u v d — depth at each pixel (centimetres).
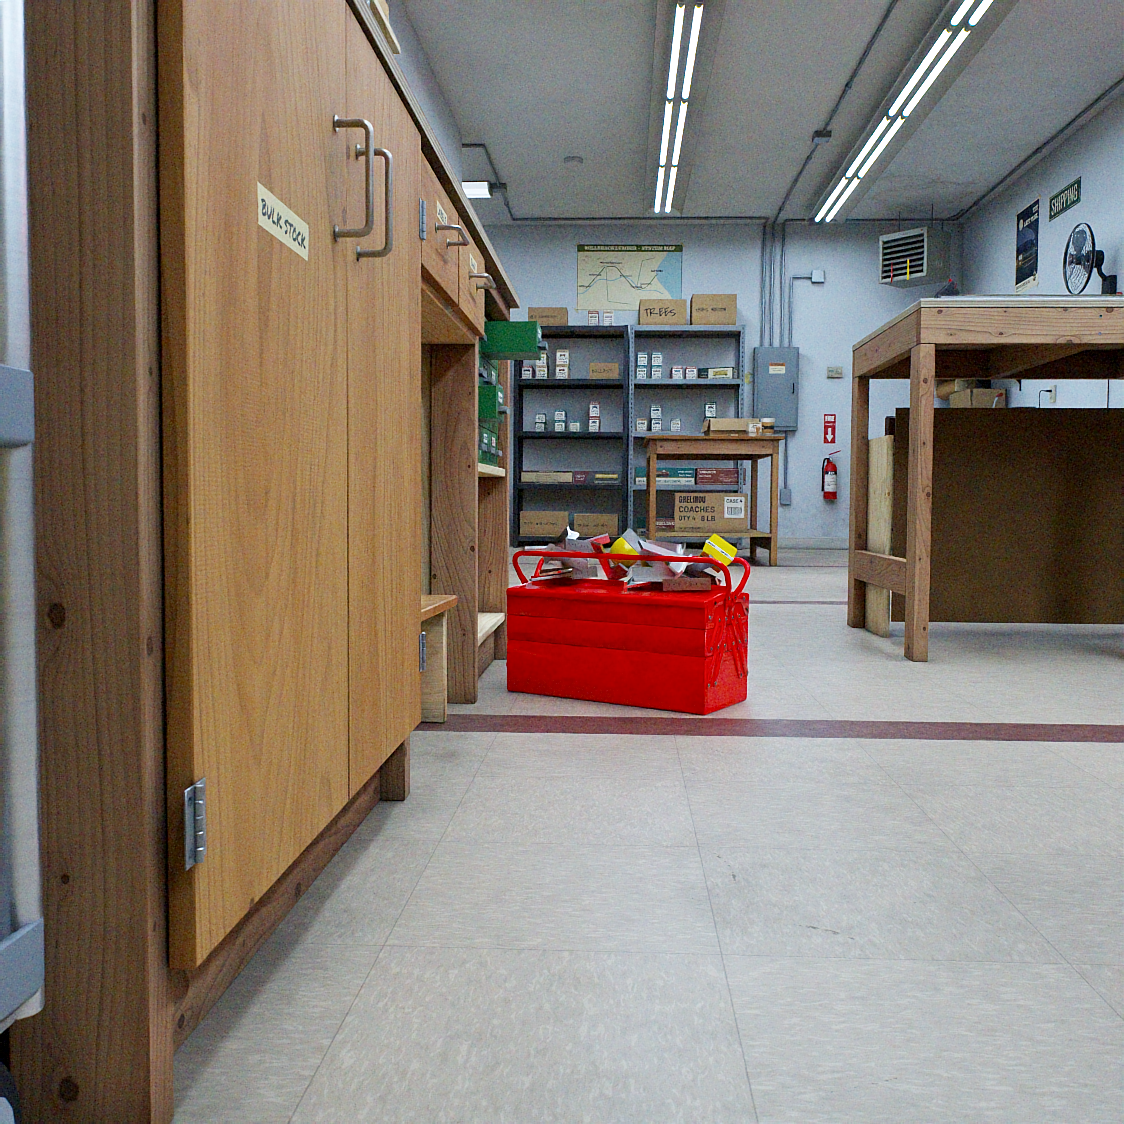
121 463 65.6
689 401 940.0
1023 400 778.8
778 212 887.5
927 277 859.3
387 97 122.9
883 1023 85.2
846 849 127.7
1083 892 114.2
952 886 115.7
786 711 211.0
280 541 86.0
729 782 157.7
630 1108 73.1
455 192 172.0
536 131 700.2
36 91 64.7
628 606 214.0
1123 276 624.2
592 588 224.0
